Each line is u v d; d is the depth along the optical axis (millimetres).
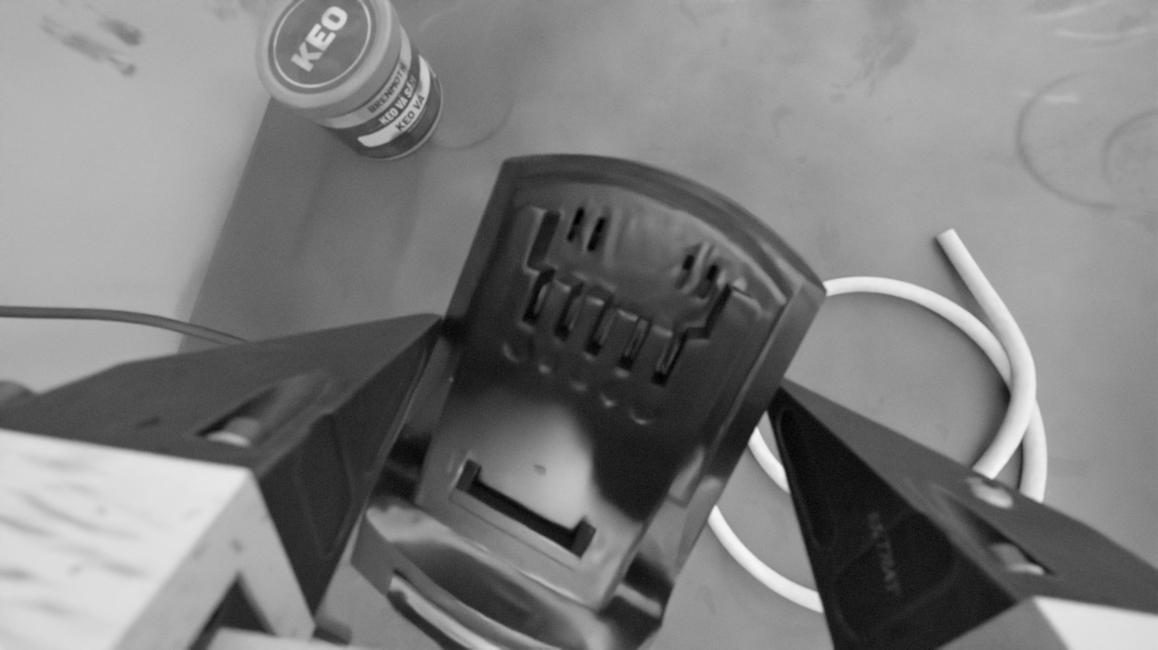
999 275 230
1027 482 209
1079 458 212
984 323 228
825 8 270
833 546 78
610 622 92
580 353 85
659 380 86
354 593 264
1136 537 204
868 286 234
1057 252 227
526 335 87
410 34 323
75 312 210
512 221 84
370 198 306
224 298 315
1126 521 205
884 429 89
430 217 296
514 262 85
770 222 256
